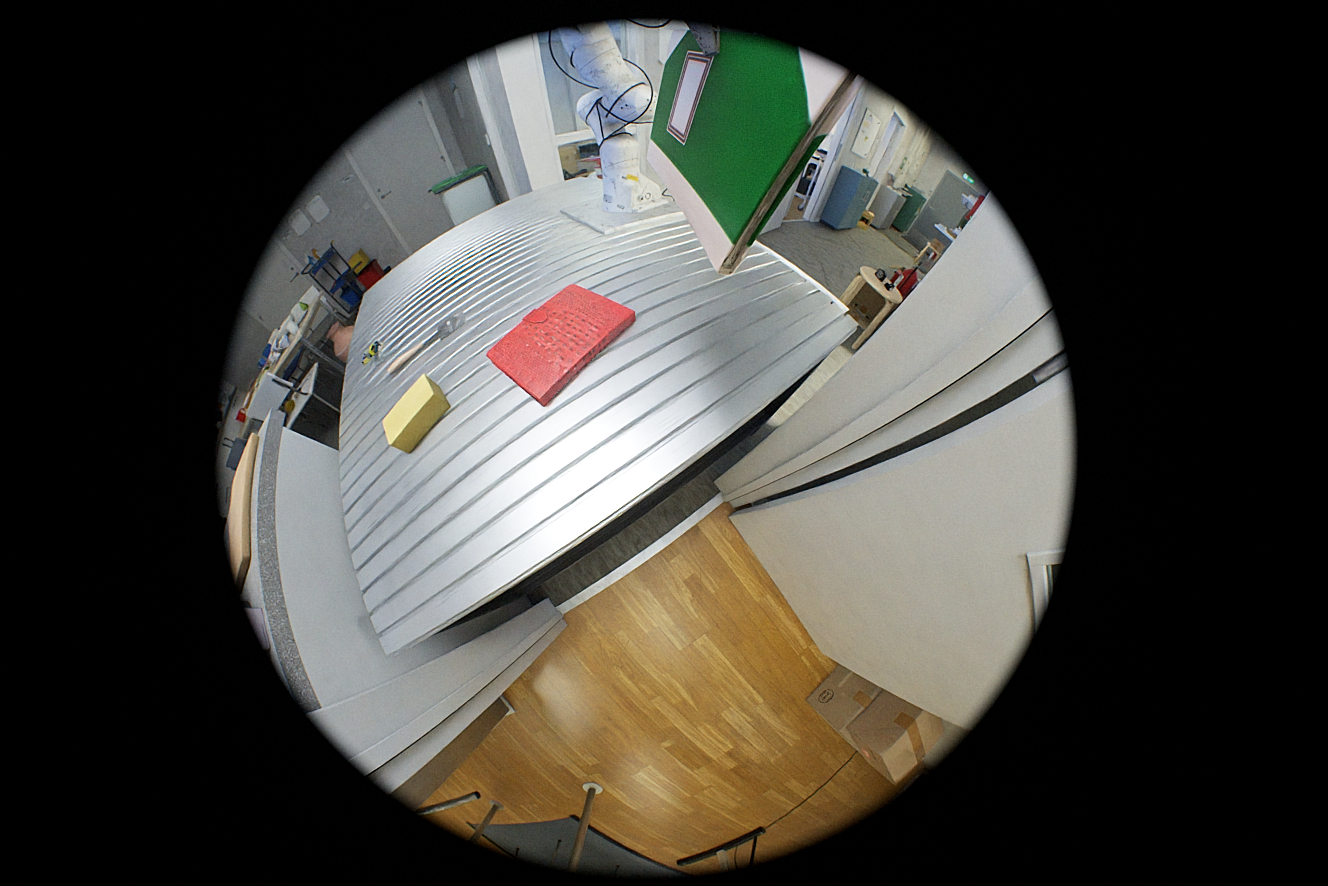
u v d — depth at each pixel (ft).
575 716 2.307
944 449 0.532
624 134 1.193
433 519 1.001
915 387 0.616
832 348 1.377
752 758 1.926
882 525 0.950
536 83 1.017
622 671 2.591
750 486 2.419
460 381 1.267
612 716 2.327
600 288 1.480
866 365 0.805
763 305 1.432
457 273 1.719
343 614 0.659
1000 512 0.334
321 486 0.919
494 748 1.927
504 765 1.796
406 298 1.692
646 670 2.597
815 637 2.468
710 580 3.003
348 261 3.855
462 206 3.227
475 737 1.446
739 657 2.616
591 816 1.431
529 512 1.024
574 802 1.573
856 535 1.171
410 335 1.478
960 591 0.519
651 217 1.821
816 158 4.891
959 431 0.498
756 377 1.282
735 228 0.369
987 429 0.353
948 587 0.589
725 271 0.491
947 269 0.313
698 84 0.198
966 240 0.204
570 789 1.707
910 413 0.708
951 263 0.290
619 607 2.902
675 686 2.502
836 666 2.403
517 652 1.618
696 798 1.638
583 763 1.966
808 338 1.369
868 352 0.764
